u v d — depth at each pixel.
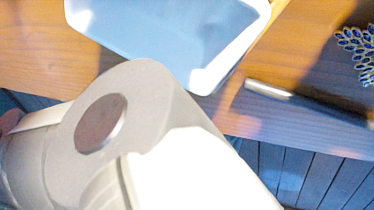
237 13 0.148
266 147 1.887
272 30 0.187
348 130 0.236
